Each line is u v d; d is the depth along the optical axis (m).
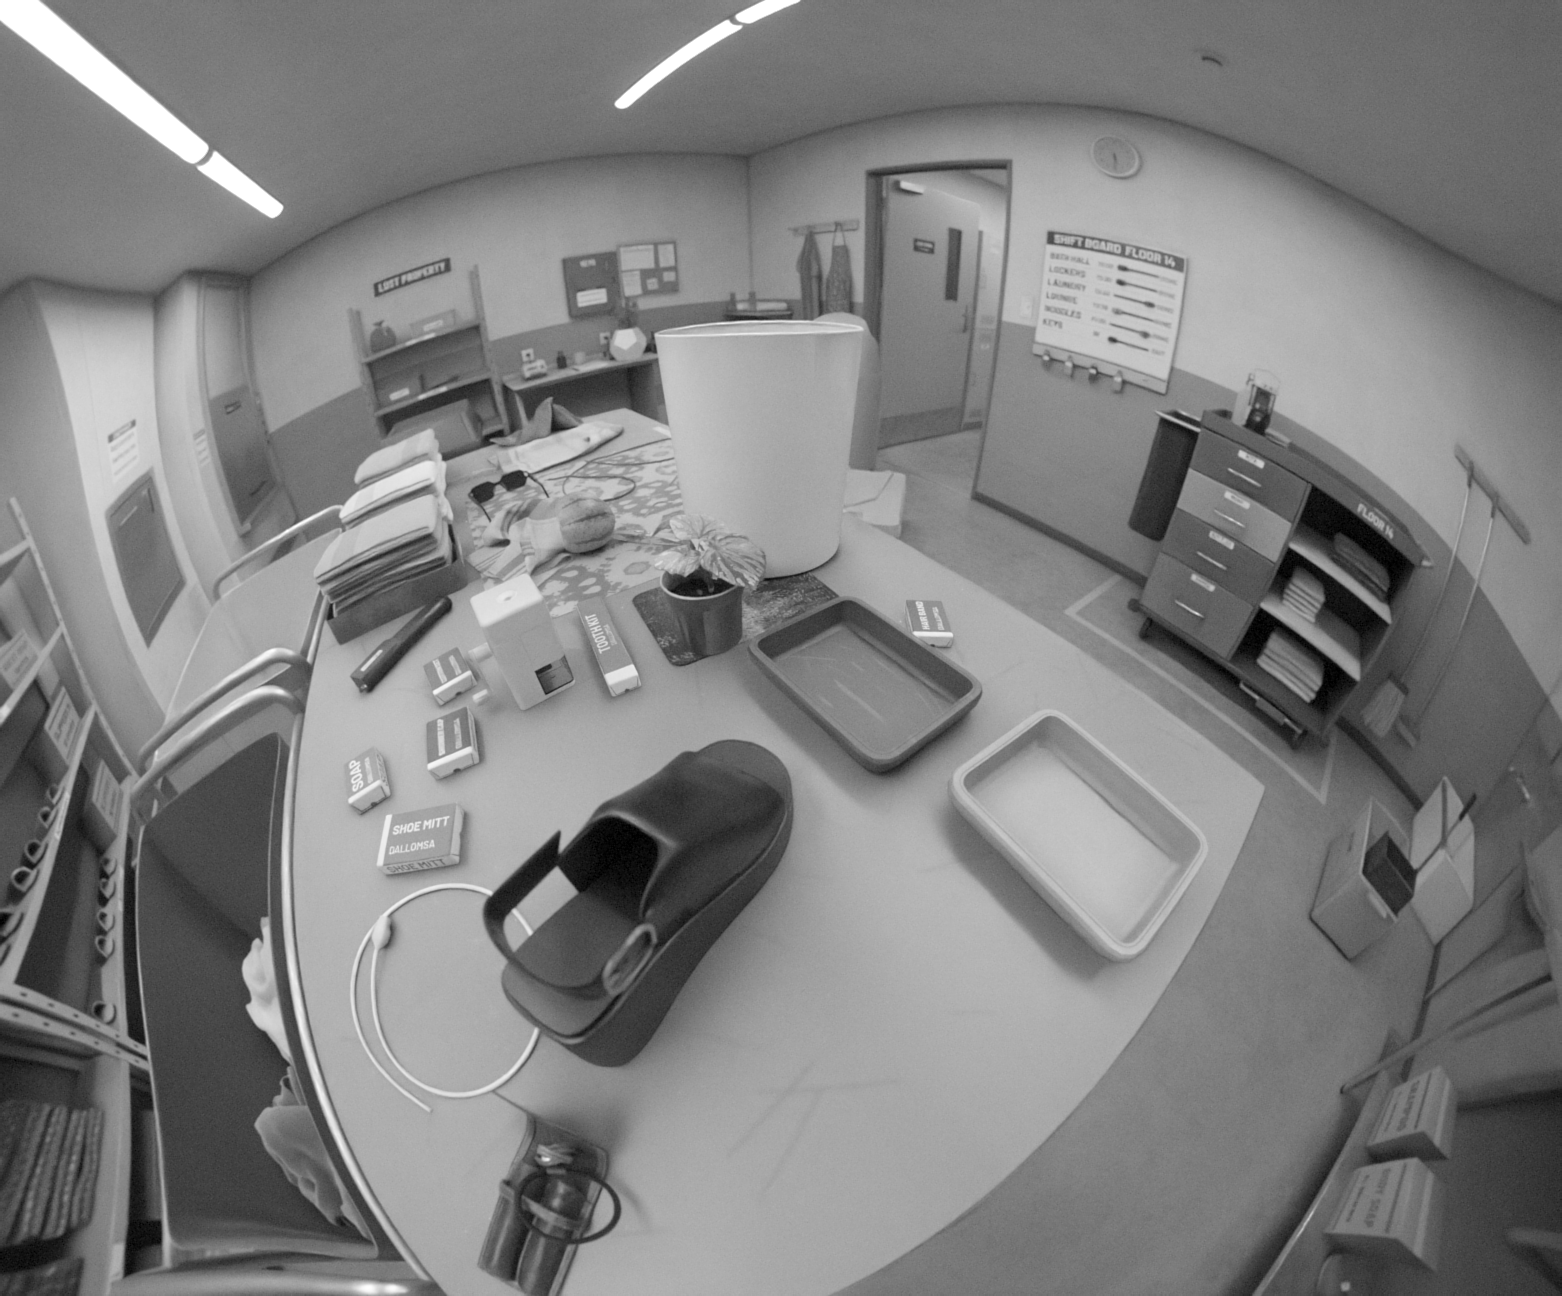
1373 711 1.207
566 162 2.191
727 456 0.529
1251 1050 0.685
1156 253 1.334
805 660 0.527
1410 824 0.965
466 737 0.430
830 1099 0.239
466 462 1.179
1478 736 0.544
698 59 1.037
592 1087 0.237
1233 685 1.679
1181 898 0.313
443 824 0.359
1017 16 0.385
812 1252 0.160
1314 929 0.869
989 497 2.820
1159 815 0.348
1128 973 0.277
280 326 1.627
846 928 0.325
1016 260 1.920
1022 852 0.325
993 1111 0.223
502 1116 0.211
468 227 2.146
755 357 0.448
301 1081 0.185
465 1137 0.192
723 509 0.580
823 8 0.594
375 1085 0.199
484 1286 0.085
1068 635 1.923
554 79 0.917
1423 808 0.899
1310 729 1.267
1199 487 1.393
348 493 2.698
